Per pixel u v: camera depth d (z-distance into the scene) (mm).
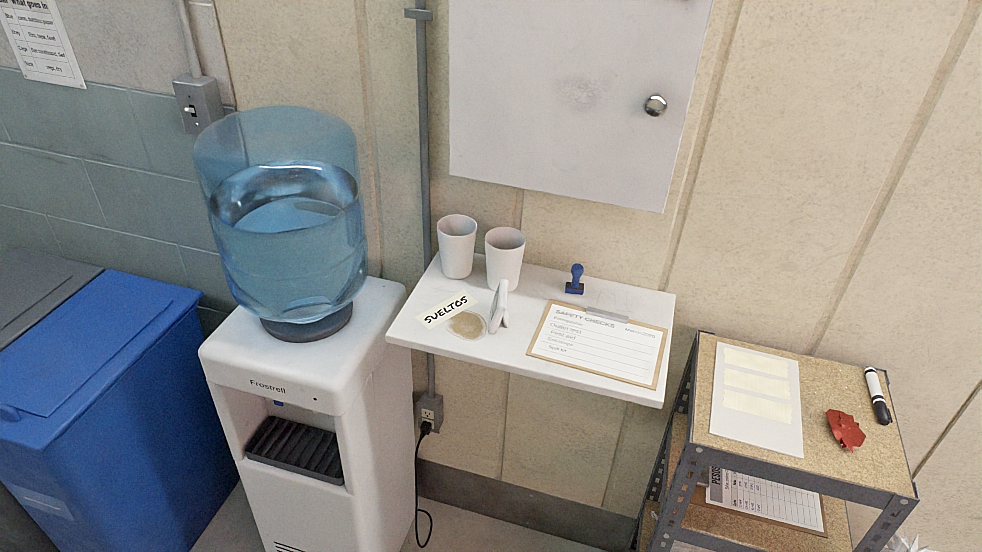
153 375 1504
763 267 1192
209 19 1217
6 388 1328
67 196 1638
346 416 1236
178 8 1199
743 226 1156
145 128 1426
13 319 1491
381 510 1579
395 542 1766
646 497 1588
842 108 993
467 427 1728
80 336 1454
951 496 1386
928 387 1243
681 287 1270
